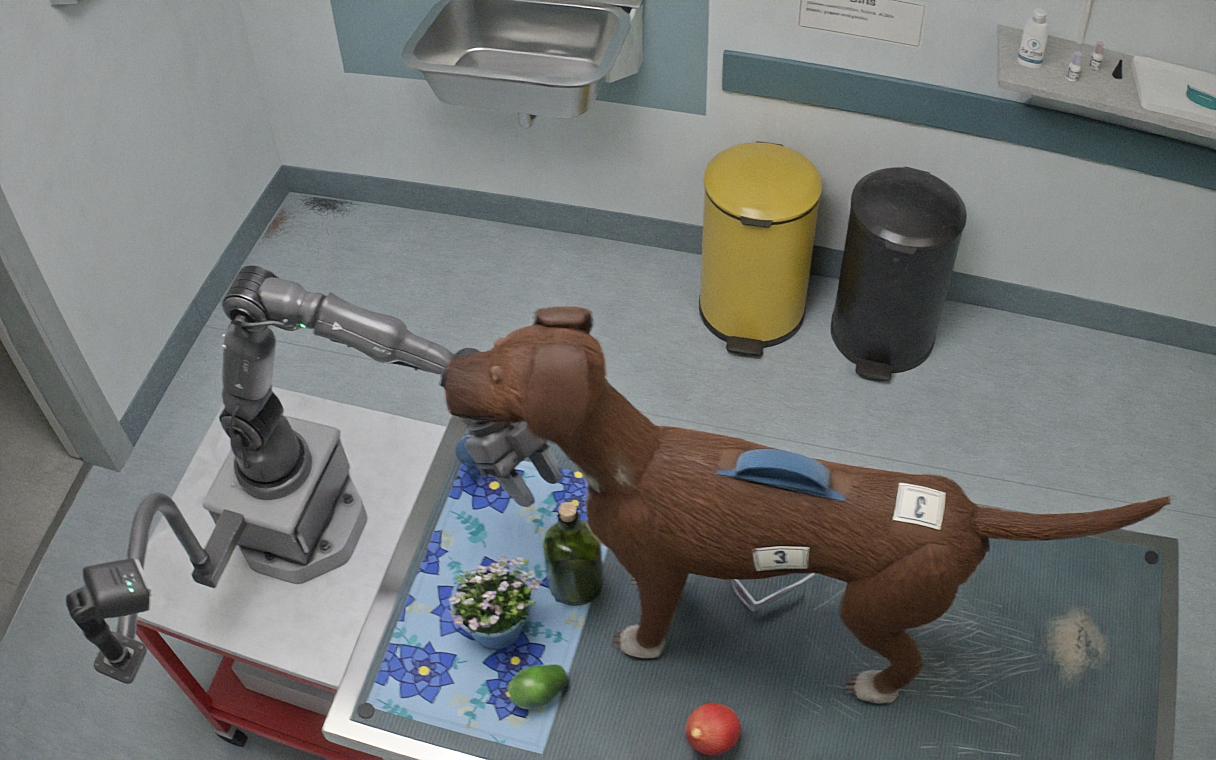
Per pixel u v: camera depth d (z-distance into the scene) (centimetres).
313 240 332.9
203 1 274.1
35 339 238.6
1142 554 161.4
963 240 294.6
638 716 148.9
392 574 164.1
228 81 297.3
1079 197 272.0
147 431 288.0
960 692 149.0
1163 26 226.6
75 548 264.0
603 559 164.8
